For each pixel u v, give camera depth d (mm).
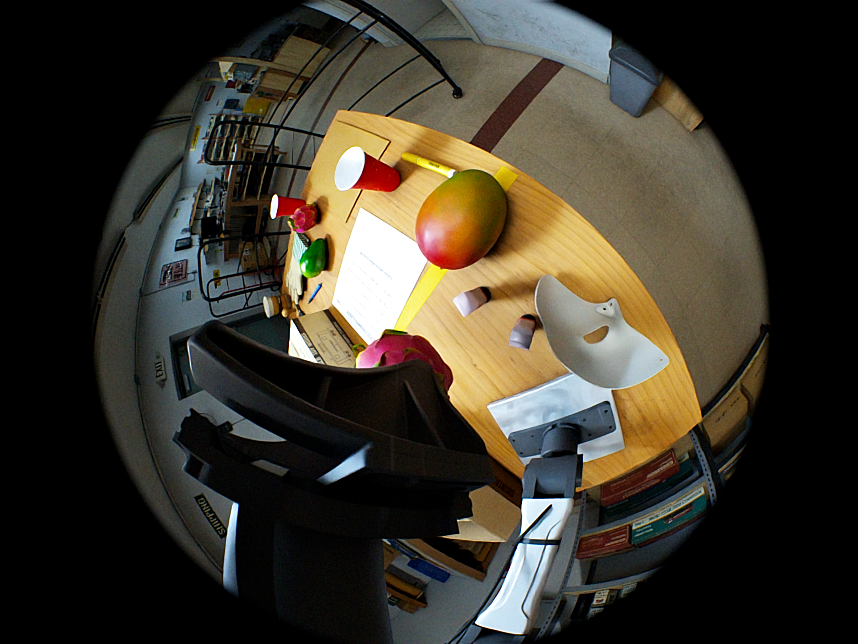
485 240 226
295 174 1956
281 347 2602
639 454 197
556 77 437
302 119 1688
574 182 698
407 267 381
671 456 434
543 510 142
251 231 2727
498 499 296
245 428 1417
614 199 608
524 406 311
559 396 274
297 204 507
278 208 453
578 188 698
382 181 303
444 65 705
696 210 292
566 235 228
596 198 663
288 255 674
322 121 1473
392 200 360
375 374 80
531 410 306
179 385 1100
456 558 1267
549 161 725
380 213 384
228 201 1827
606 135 482
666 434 160
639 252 608
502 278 296
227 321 2084
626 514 522
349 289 491
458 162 274
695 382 445
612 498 632
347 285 492
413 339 161
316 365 53
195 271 1887
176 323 1334
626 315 202
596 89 347
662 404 171
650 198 477
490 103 731
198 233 2246
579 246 222
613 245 686
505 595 60
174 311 1365
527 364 306
